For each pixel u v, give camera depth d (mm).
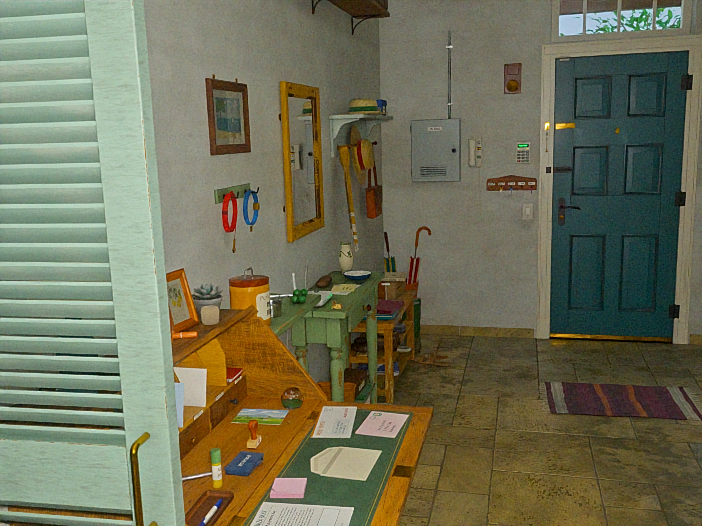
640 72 4880
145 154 1018
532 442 3616
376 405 2166
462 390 4359
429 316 5566
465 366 4800
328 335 3141
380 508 1577
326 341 3157
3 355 1133
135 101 1005
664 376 4501
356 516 1546
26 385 1161
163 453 1103
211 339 1954
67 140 1063
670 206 4992
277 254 3145
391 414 2089
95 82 1012
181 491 1140
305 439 1941
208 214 2452
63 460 1142
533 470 3323
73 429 1132
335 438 1941
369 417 2072
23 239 1109
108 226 1050
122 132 1018
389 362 4143
